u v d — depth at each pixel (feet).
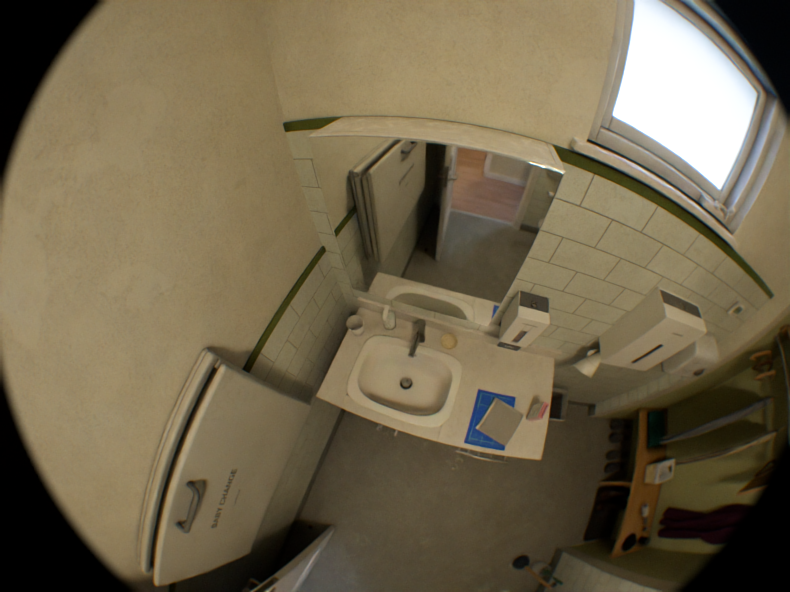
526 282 2.232
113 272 0.636
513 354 3.257
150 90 0.466
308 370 3.199
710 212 0.759
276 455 2.035
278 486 2.589
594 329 2.376
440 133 1.143
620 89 0.803
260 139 1.486
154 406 0.906
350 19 0.863
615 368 2.896
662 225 1.117
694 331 1.187
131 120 0.456
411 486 4.041
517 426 2.565
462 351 3.336
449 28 0.826
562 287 2.090
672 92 0.530
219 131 1.100
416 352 3.365
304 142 1.760
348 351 3.366
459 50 0.931
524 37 0.728
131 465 0.516
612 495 2.775
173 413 1.029
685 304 1.344
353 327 3.559
